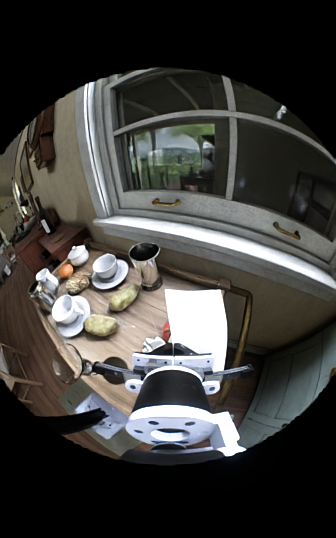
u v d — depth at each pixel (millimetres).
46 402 321
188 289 383
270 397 301
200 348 208
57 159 358
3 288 1387
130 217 465
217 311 250
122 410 137
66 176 427
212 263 413
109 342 276
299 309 316
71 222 718
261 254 270
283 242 264
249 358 733
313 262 222
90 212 538
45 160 302
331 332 164
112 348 265
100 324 270
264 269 307
